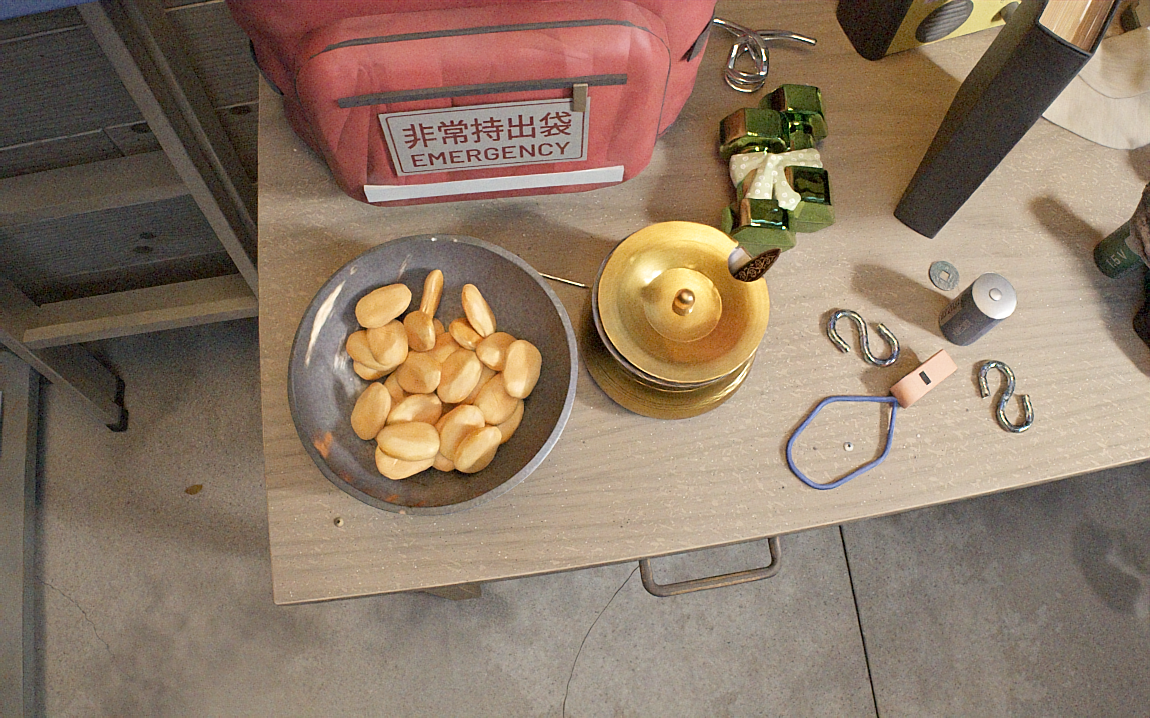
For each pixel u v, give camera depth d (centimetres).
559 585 131.8
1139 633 129.9
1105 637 129.7
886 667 128.2
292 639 127.9
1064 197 65.4
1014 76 46.0
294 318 60.5
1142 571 133.4
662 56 47.3
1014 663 128.3
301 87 46.3
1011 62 45.5
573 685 126.8
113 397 135.8
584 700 126.1
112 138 98.1
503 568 55.2
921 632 130.0
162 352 142.7
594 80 46.6
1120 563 133.8
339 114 47.3
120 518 133.1
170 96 77.8
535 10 45.4
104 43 67.0
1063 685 127.1
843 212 64.3
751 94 67.6
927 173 57.8
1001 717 125.5
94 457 136.3
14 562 120.5
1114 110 68.2
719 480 57.4
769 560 133.6
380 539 55.6
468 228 63.1
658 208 64.0
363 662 127.1
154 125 76.9
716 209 64.0
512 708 125.5
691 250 55.3
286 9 43.7
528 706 125.6
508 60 45.3
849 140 66.4
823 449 58.2
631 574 132.6
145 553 131.4
